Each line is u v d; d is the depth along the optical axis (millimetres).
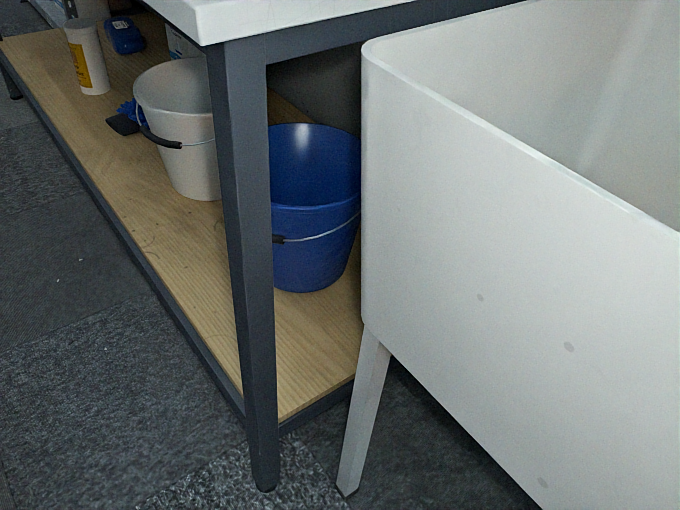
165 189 1368
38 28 2581
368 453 1119
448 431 1164
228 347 1025
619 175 816
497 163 386
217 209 1321
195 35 427
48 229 1562
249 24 442
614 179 825
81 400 1172
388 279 583
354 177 1139
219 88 502
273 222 974
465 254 458
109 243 1533
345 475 993
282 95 1832
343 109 1579
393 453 1122
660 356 342
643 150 776
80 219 1601
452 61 554
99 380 1210
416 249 515
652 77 735
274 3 444
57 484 1040
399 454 1121
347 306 1115
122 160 1449
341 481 1024
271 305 711
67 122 1573
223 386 986
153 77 1293
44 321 1321
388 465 1102
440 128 418
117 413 1154
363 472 1089
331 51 1522
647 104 752
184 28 439
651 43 723
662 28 706
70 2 2083
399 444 1137
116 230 1293
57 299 1374
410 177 475
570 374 415
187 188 1316
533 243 390
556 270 383
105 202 1347
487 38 568
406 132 454
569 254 367
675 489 378
